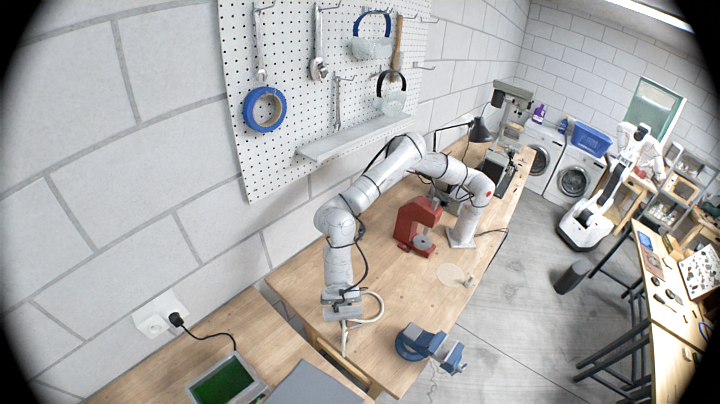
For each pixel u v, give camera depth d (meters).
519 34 2.407
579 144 2.587
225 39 0.429
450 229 1.176
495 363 1.439
